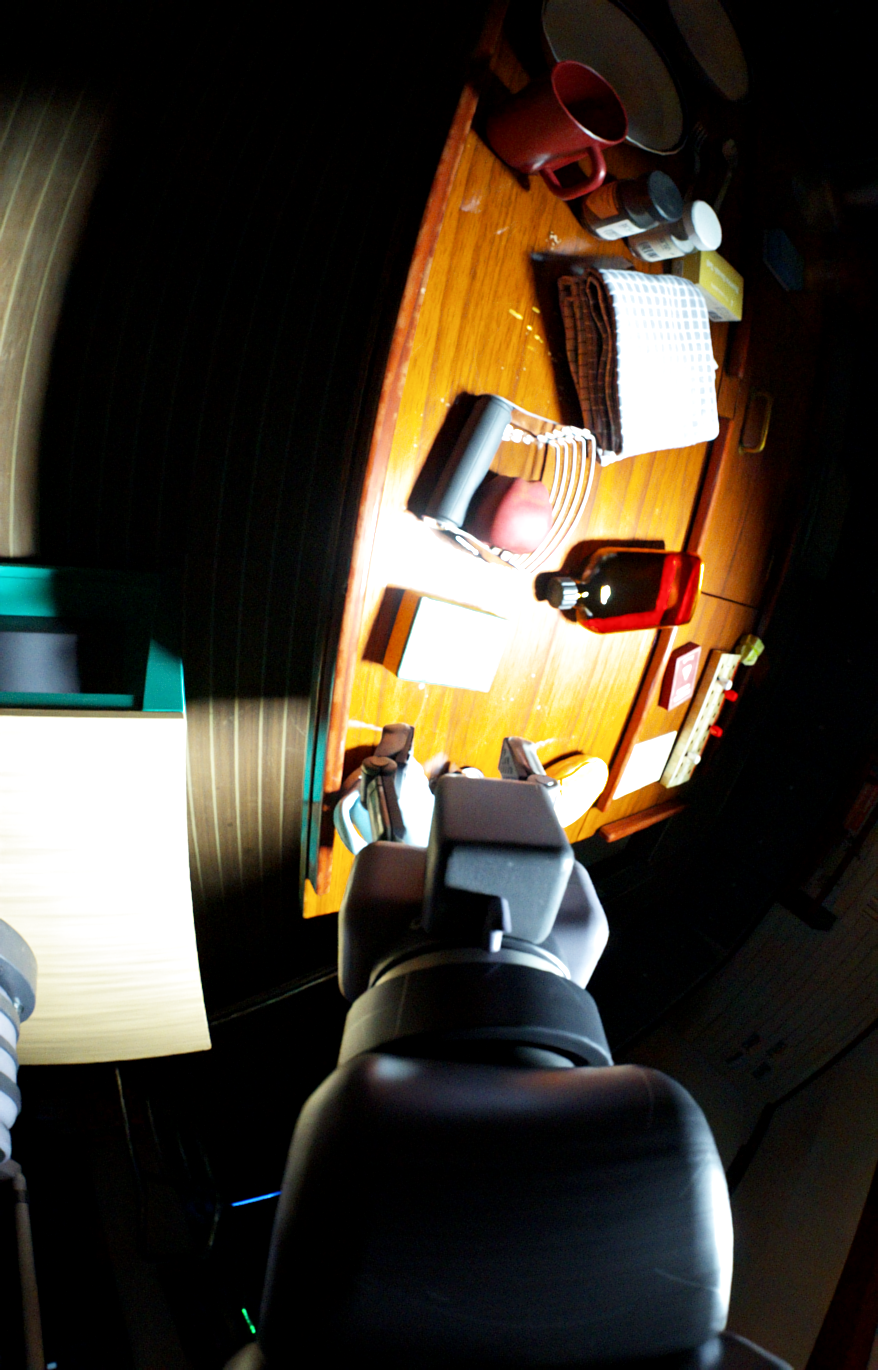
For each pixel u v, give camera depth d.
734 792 1.922
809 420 0.612
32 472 0.648
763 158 0.313
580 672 0.541
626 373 0.316
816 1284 0.342
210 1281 1.329
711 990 2.029
